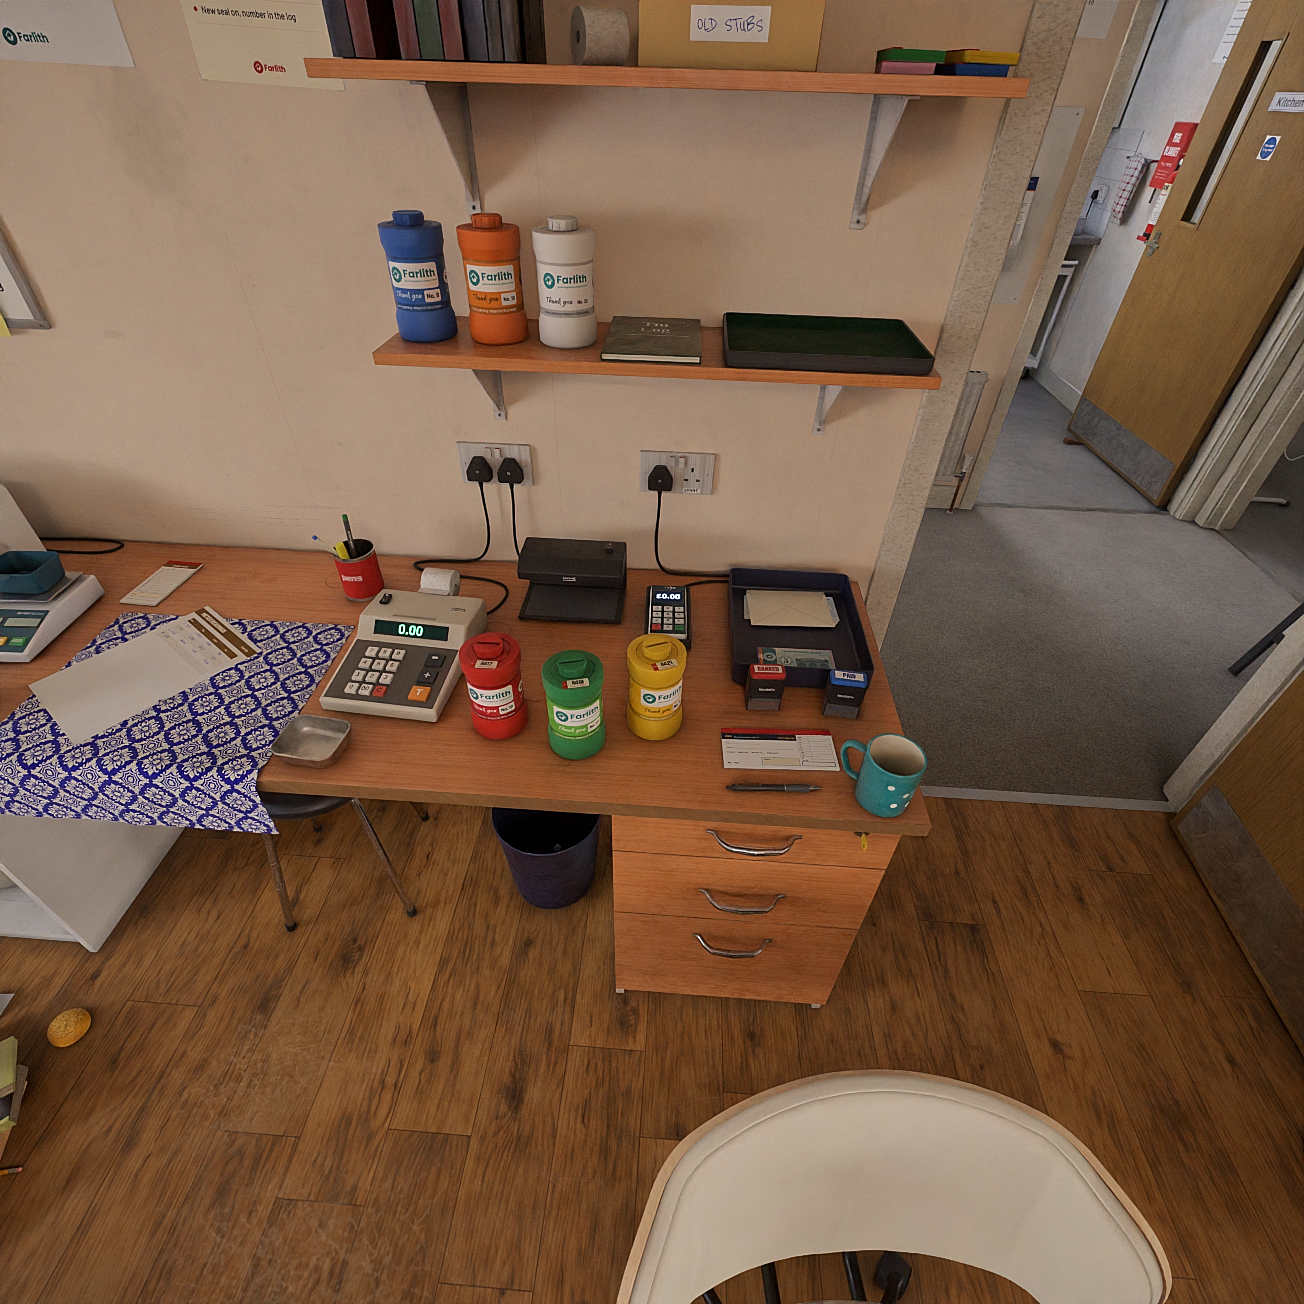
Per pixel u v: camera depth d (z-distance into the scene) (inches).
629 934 51.43
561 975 61.02
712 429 49.70
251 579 54.66
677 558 57.09
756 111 37.78
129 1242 46.46
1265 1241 47.86
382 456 52.82
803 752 41.50
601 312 45.04
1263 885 62.07
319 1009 58.33
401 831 72.30
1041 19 34.22
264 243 43.69
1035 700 90.19
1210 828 68.88
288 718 42.90
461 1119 52.39
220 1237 46.77
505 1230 47.39
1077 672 94.78
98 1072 54.30
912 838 73.06
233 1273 45.38
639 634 50.32
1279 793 61.30
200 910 64.98
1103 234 165.02
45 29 37.49
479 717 41.06
